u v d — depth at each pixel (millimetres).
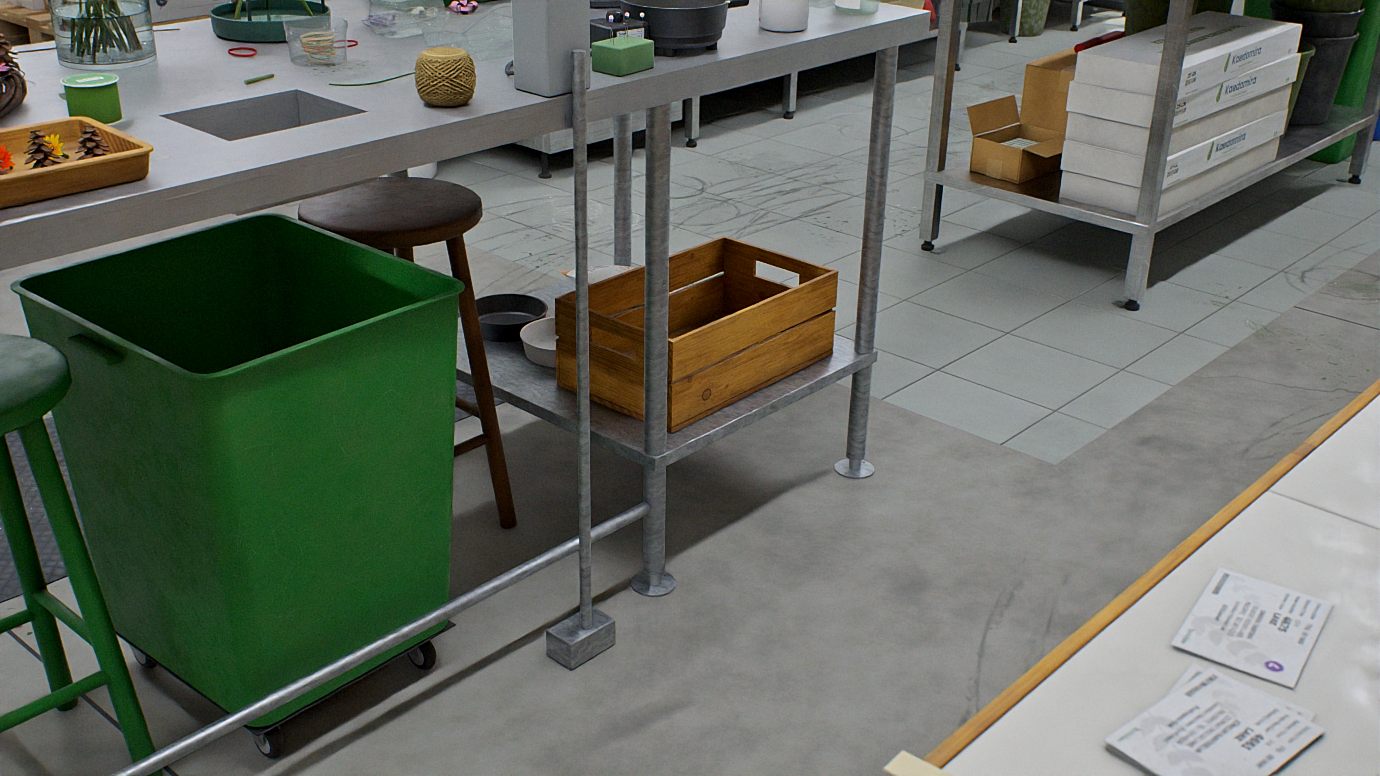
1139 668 852
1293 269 4004
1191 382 3323
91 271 2087
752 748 2136
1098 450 3011
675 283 2790
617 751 2124
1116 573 2587
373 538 2057
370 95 1931
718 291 2901
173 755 1850
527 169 4698
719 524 2711
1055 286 3852
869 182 2648
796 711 2216
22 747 2108
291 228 2260
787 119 5317
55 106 1845
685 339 2418
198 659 2053
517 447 2970
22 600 2442
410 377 2004
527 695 2238
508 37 2271
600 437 2467
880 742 2154
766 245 4094
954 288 3824
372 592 2094
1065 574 2580
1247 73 3792
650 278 2264
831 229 4231
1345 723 811
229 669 1996
